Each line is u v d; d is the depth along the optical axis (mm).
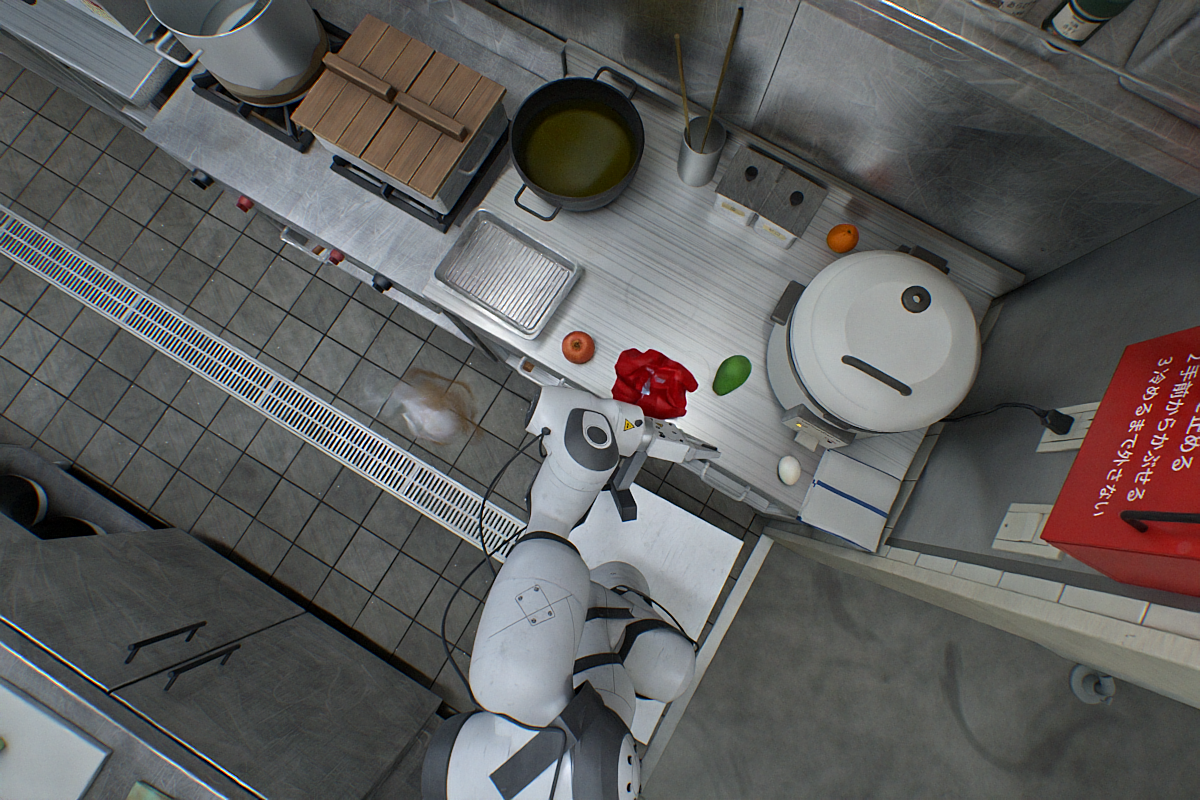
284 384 1956
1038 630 704
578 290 1158
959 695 1775
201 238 2030
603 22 1074
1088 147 792
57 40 1256
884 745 1752
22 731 964
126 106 1672
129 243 2029
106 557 1400
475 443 1909
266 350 1963
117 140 2094
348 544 1858
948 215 1047
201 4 1172
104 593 1273
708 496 1877
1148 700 1771
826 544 1309
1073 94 542
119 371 1953
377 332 1973
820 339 895
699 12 937
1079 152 805
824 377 891
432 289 1159
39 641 1052
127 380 1948
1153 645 508
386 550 1853
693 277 1162
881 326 888
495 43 1262
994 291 1134
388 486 1886
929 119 887
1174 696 1340
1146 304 765
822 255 1168
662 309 1151
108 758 973
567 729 525
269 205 1239
